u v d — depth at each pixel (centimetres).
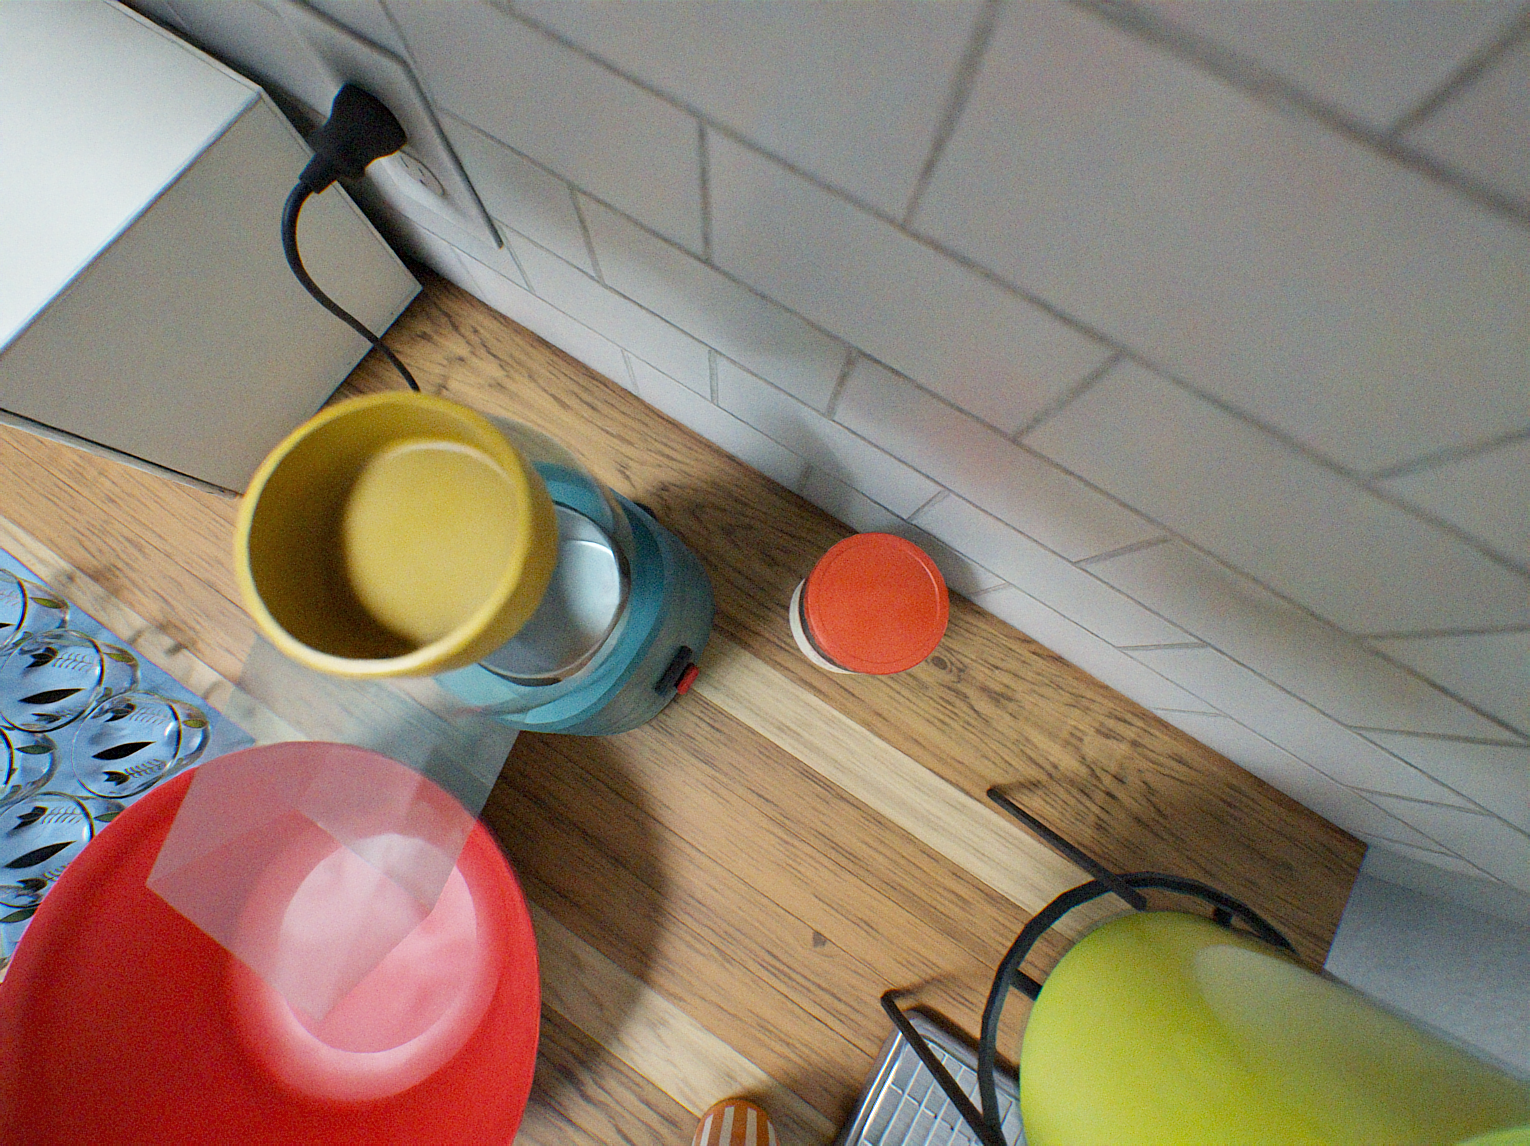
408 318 52.1
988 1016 29.9
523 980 35.8
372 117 30.3
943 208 18.0
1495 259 11.9
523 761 44.6
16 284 31.2
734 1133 36.8
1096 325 18.5
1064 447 24.5
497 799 44.0
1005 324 20.6
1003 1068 41.0
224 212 35.9
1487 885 40.9
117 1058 34.3
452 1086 37.0
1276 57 11.1
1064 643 44.1
